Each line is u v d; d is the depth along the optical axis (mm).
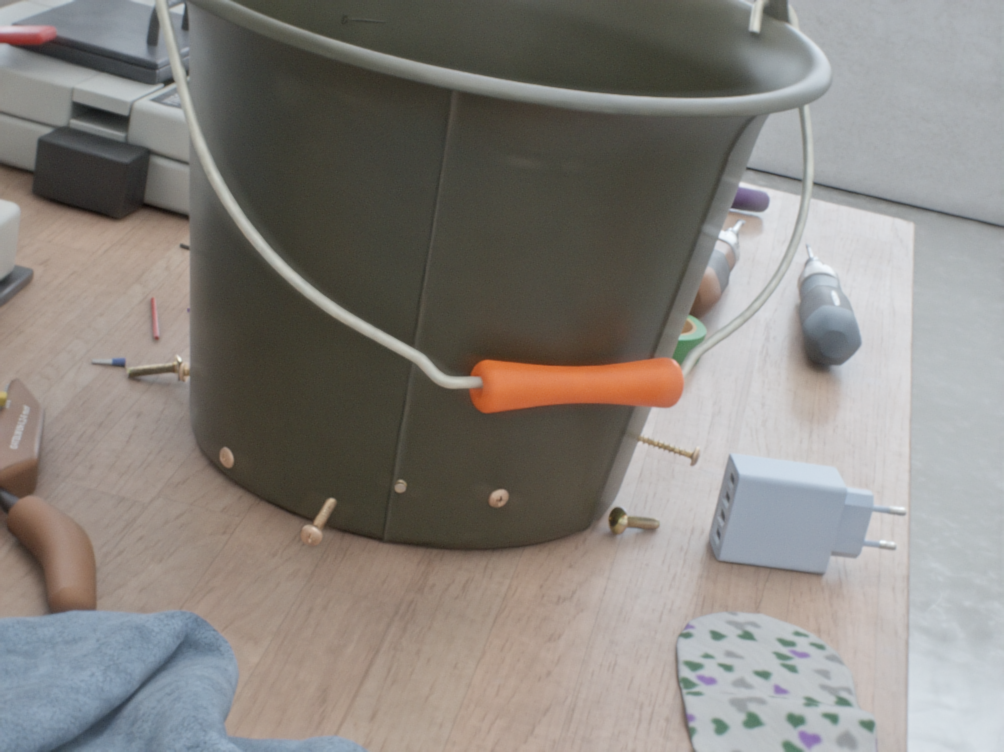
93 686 779
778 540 1065
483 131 915
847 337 1322
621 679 946
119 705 804
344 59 890
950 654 2978
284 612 945
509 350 972
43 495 1003
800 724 921
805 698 955
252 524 1015
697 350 1016
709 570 1058
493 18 1170
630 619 998
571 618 988
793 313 1425
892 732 947
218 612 935
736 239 1494
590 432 1022
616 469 1064
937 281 4487
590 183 937
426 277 949
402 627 952
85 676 783
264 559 986
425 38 1170
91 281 1252
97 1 1494
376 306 962
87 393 1113
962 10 4786
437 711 894
